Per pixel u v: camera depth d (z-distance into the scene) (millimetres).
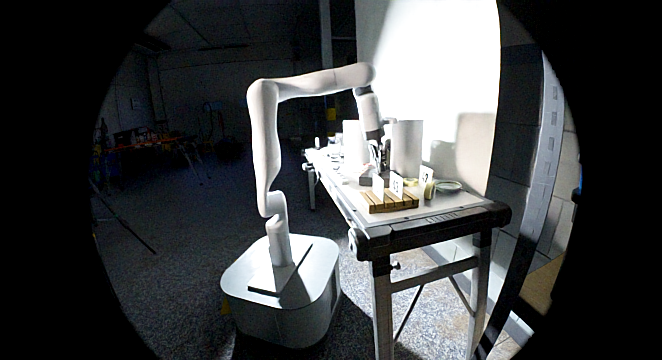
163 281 1248
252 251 1060
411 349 823
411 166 821
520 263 344
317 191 2692
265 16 5419
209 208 2359
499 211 559
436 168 918
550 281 359
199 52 7050
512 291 360
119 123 5241
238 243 1666
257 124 640
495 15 514
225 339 895
